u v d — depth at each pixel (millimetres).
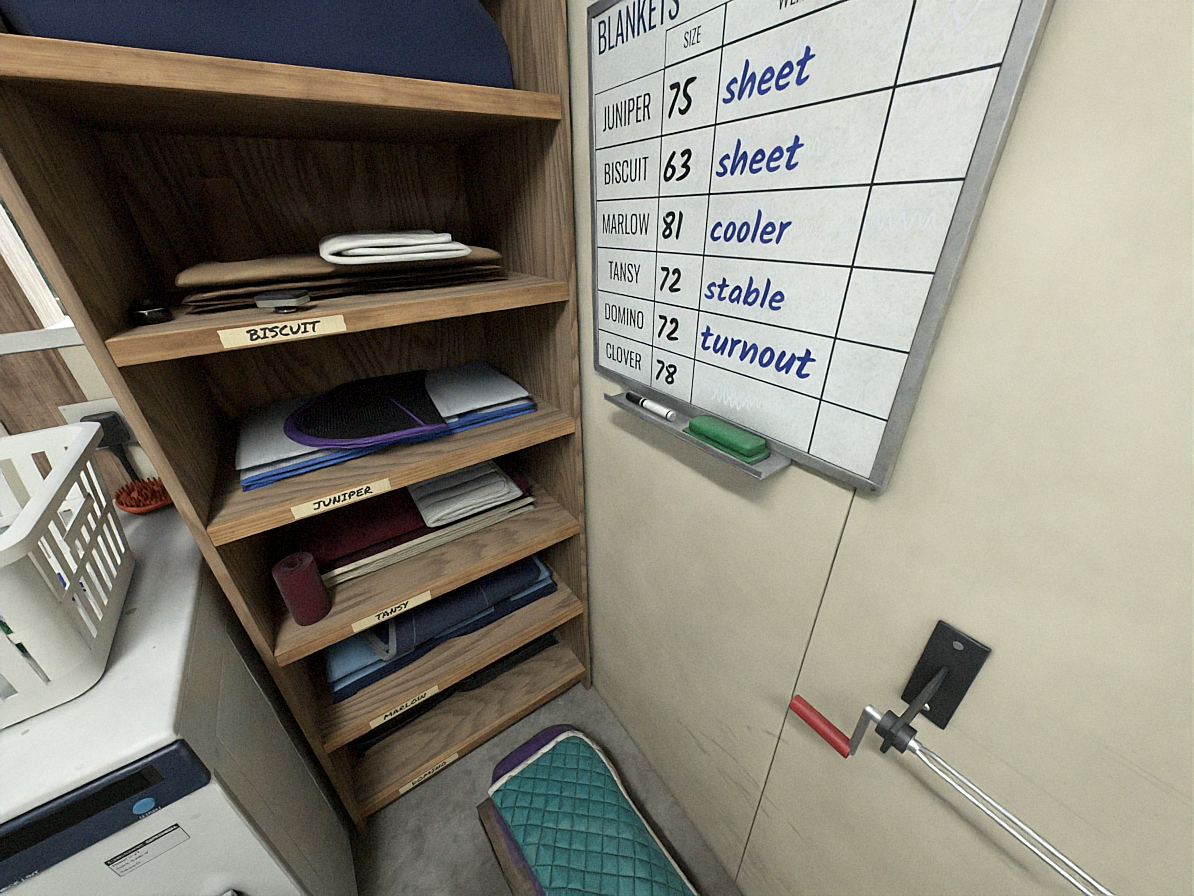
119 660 630
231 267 785
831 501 597
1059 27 331
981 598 479
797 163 500
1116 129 322
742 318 619
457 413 1043
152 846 586
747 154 546
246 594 841
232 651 820
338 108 744
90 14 516
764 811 927
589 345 990
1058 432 392
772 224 544
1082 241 350
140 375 677
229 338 659
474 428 1054
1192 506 341
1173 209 311
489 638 1280
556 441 1209
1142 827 420
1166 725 387
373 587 1041
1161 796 402
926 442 482
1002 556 453
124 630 677
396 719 1349
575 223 907
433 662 1217
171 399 783
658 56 615
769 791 893
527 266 1069
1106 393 362
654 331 778
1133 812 422
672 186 657
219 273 759
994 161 370
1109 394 361
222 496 827
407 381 1181
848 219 473
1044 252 369
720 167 582
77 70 497
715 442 662
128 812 547
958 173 390
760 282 580
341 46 642
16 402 937
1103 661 410
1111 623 398
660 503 931
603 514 1160
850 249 480
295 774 938
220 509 790
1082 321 362
